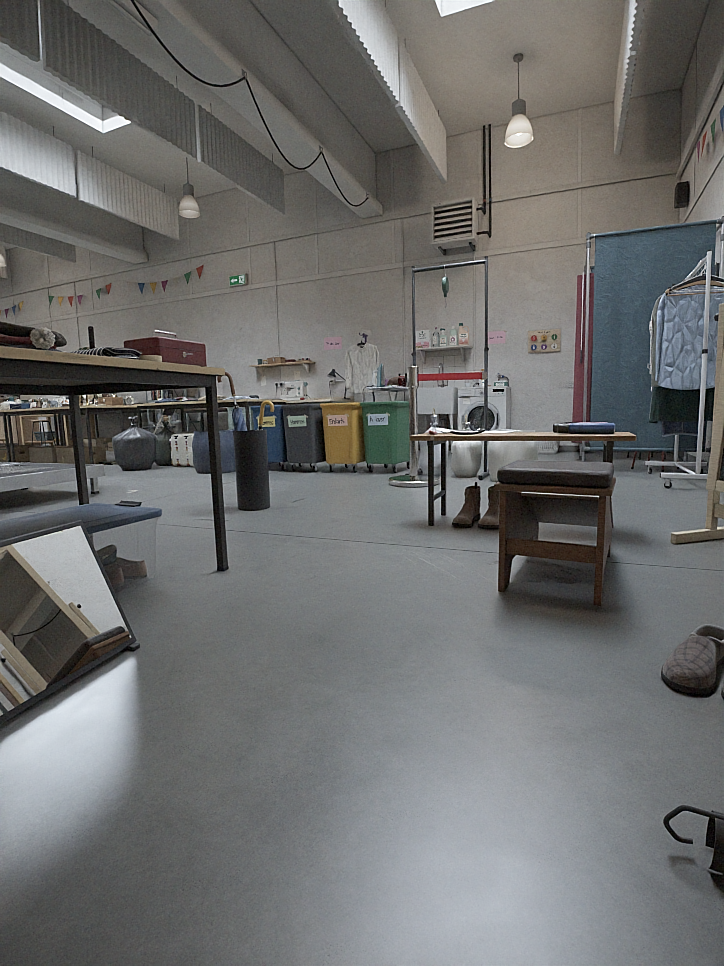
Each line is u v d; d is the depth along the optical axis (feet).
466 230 20.250
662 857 2.000
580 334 16.502
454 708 3.131
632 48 12.353
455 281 22.017
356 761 2.669
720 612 4.418
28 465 12.954
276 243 25.173
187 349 5.402
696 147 15.052
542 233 20.371
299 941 1.720
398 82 14.566
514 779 2.497
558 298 20.492
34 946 1.687
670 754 2.621
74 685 3.481
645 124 18.391
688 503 9.408
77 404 6.722
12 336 4.160
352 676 3.554
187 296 27.722
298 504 10.389
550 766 2.579
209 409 5.779
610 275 13.585
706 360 10.526
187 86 17.328
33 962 1.632
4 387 5.843
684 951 1.621
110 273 29.618
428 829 2.205
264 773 2.590
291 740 2.858
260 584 5.544
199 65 12.404
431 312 22.625
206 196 26.406
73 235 24.094
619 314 13.683
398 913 1.817
